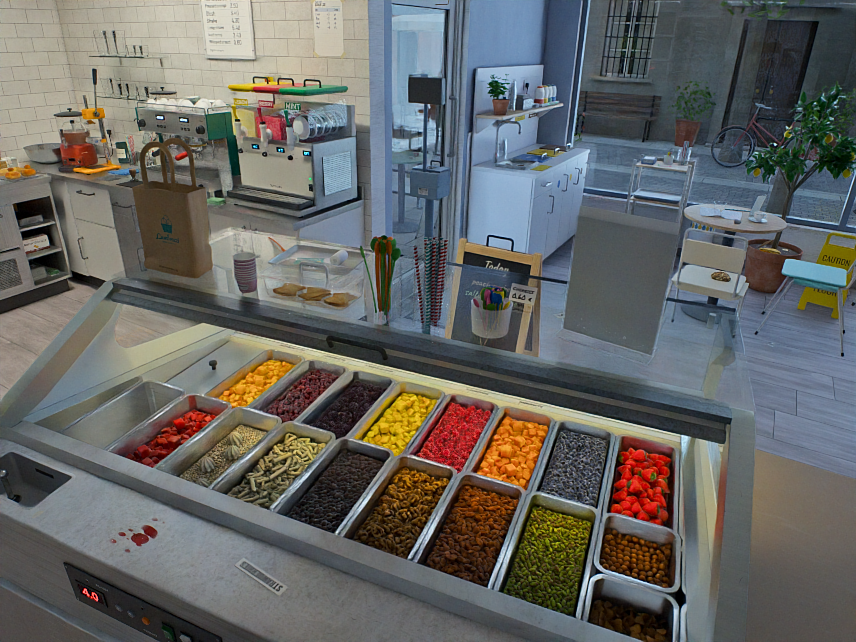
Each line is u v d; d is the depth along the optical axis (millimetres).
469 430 1648
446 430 1635
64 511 1153
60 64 4555
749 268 4711
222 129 3397
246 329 1426
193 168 1596
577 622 950
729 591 894
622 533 1280
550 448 1543
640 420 1111
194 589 997
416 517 1290
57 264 4428
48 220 4232
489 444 1614
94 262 4321
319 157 3146
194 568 1038
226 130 3426
